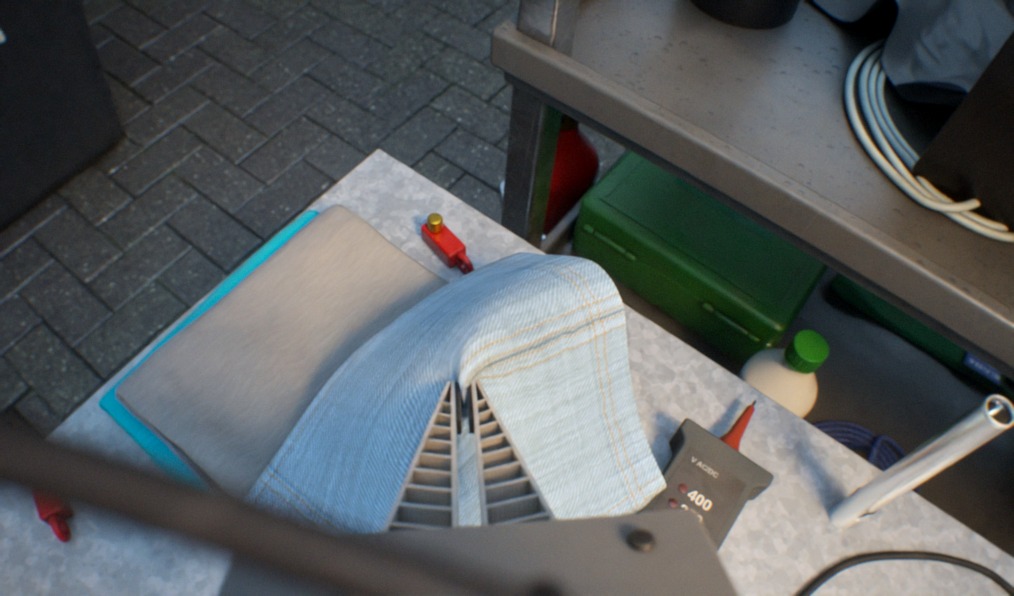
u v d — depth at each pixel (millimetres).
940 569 374
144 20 1804
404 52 1774
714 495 366
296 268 425
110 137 1515
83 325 1314
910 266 383
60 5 1226
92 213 1456
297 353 397
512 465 225
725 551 376
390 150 1593
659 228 748
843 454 409
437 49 1787
